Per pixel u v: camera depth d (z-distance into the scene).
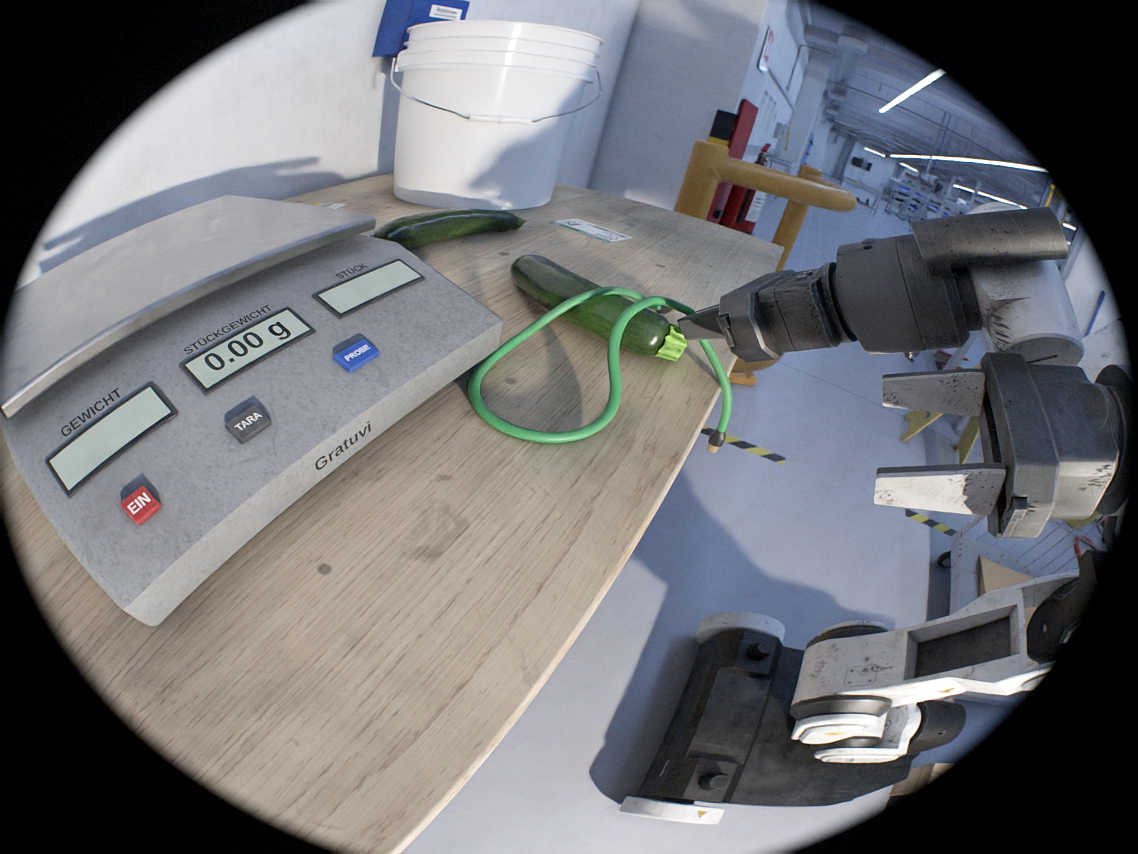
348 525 0.243
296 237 0.279
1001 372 0.172
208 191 0.553
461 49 0.454
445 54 0.466
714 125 1.414
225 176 0.563
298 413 0.236
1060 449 0.126
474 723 0.171
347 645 0.190
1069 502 0.128
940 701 0.643
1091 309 1.263
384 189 0.752
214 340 0.228
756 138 4.855
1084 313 1.305
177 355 0.210
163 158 0.431
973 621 0.413
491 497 0.275
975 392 0.200
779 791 0.617
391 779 0.139
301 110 0.590
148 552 0.156
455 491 0.274
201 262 0.240
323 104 0.619
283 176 0.671
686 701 0.852
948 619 0.429
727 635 0.922
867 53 4.084
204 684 0.150
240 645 0.173
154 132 0.379
